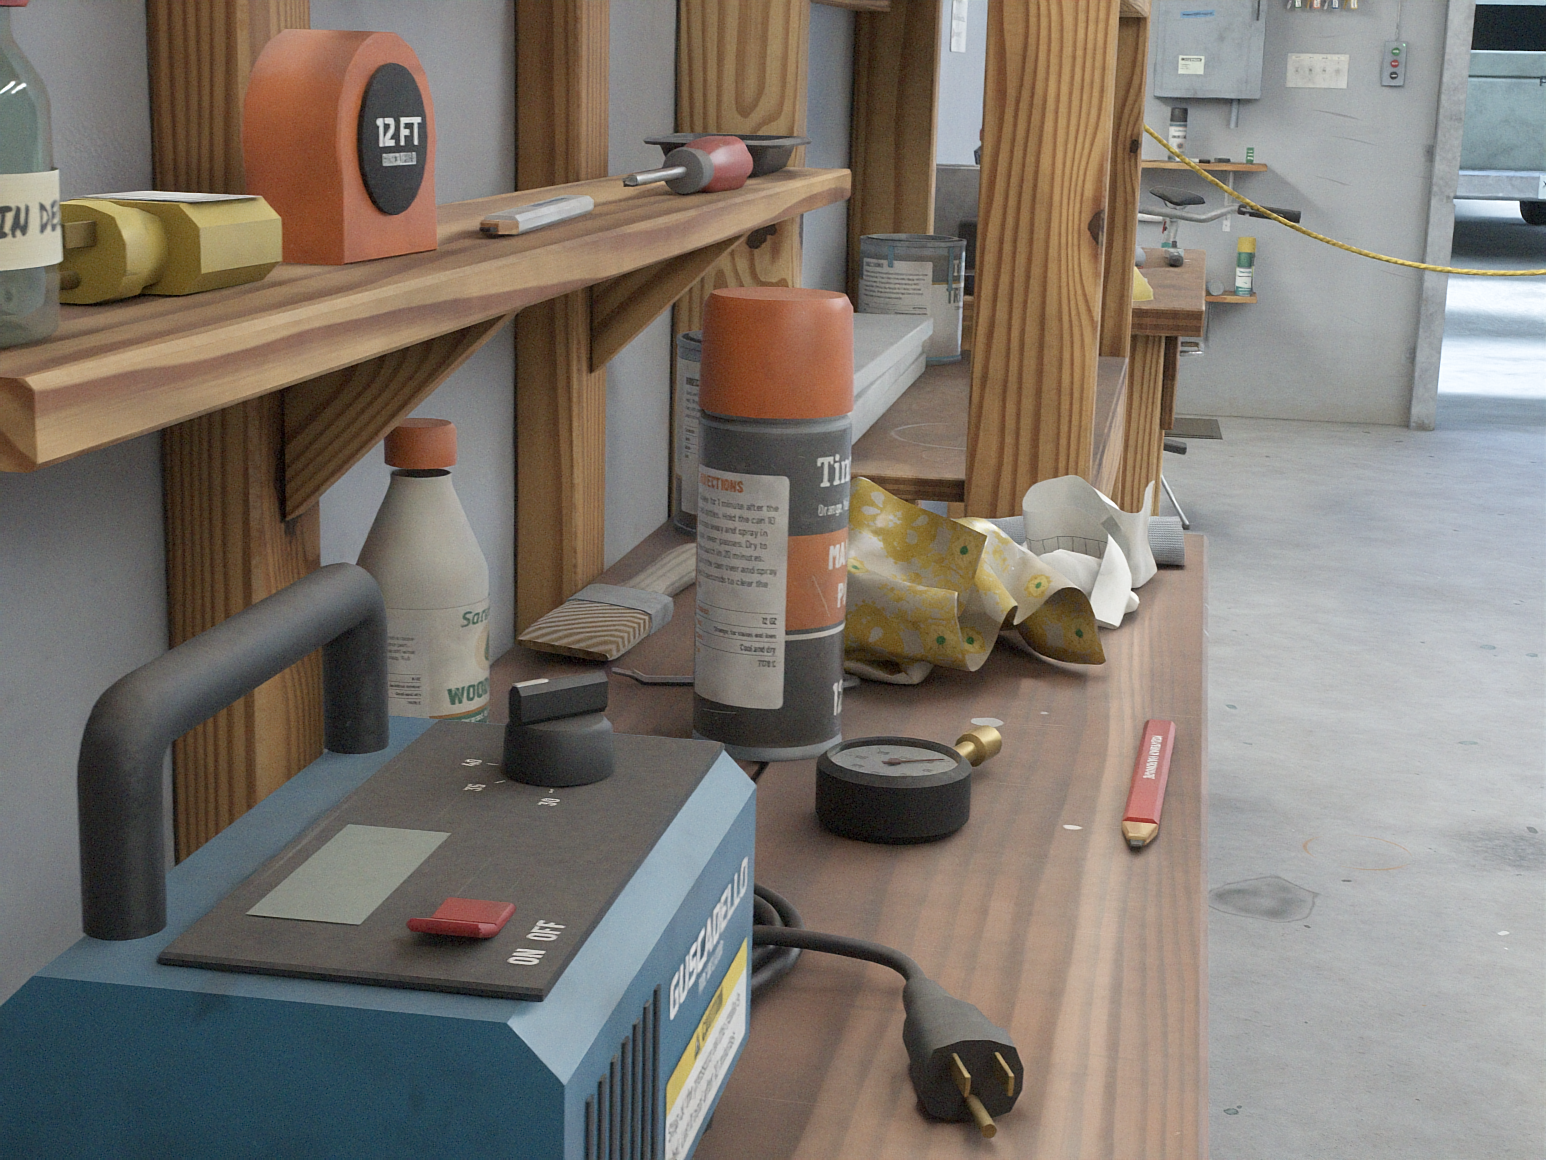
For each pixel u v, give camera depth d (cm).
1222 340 821.7
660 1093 54.5
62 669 78.9
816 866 86.3
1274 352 819.2
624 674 110.1
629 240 92.0
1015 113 159.1
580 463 129.8
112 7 79.4
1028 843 89.6
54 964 47.7
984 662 116.8
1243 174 808.1
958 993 74.8
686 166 113.6
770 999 73.9
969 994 74.8
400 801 57.6
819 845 88.7
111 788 48.3
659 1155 54.9
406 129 74.1
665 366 166.4
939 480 169.6
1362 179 801.2
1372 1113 271.8
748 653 98.2
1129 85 238.7
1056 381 162.5
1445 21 785.2
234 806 87.7
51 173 50.2
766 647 98.0
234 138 82.0
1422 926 332.3
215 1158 47.3
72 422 47.1
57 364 47.5
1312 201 805.8
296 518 88.6
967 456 165.0
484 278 73.6
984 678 113.7
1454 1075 282.9
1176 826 92.1
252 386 55.9
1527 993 309.1
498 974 46.9
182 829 88.3
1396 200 800.6
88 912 49.1
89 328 53.7
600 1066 48.3
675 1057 56.0
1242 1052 287.6
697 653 100.5
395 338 65.7
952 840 89.7
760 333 95.2
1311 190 805.1
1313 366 817.8
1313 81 796.8
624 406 155.0
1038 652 117.4
